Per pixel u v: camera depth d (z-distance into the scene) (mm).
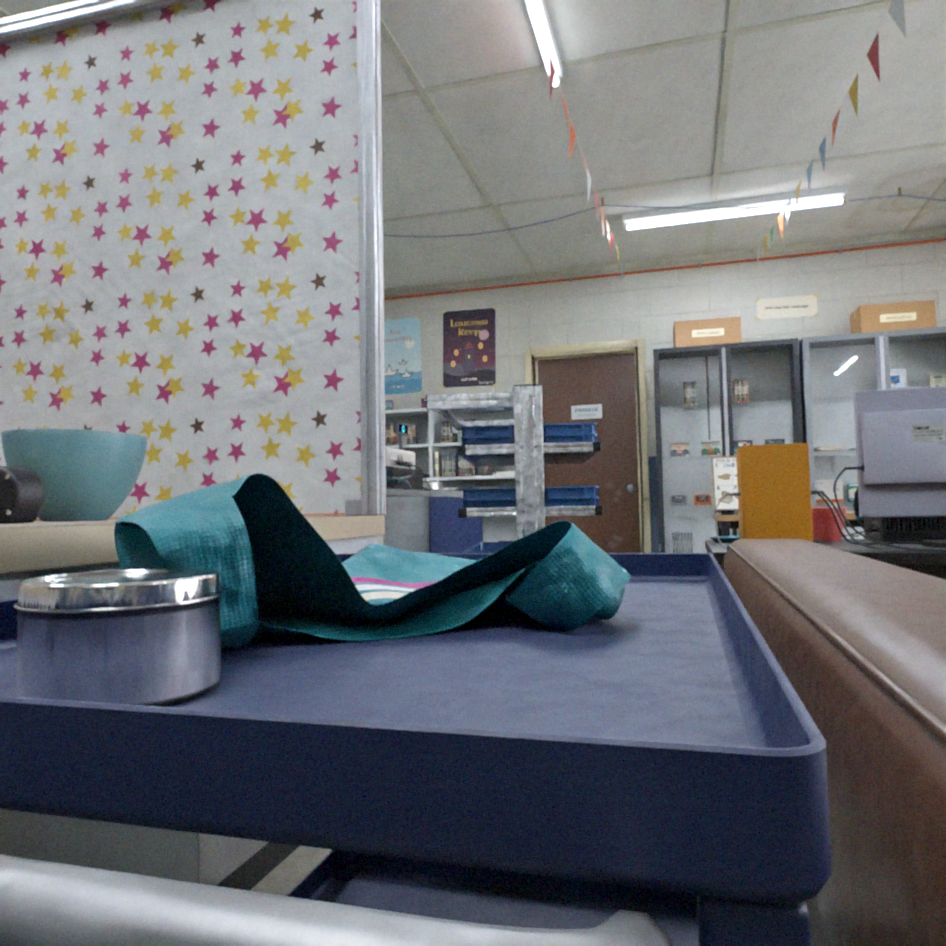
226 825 178
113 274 1397
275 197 1315
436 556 638
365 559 607
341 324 1268
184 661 299
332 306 1274
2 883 122
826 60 2892
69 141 1440
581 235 4704
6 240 1468
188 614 302
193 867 1467
